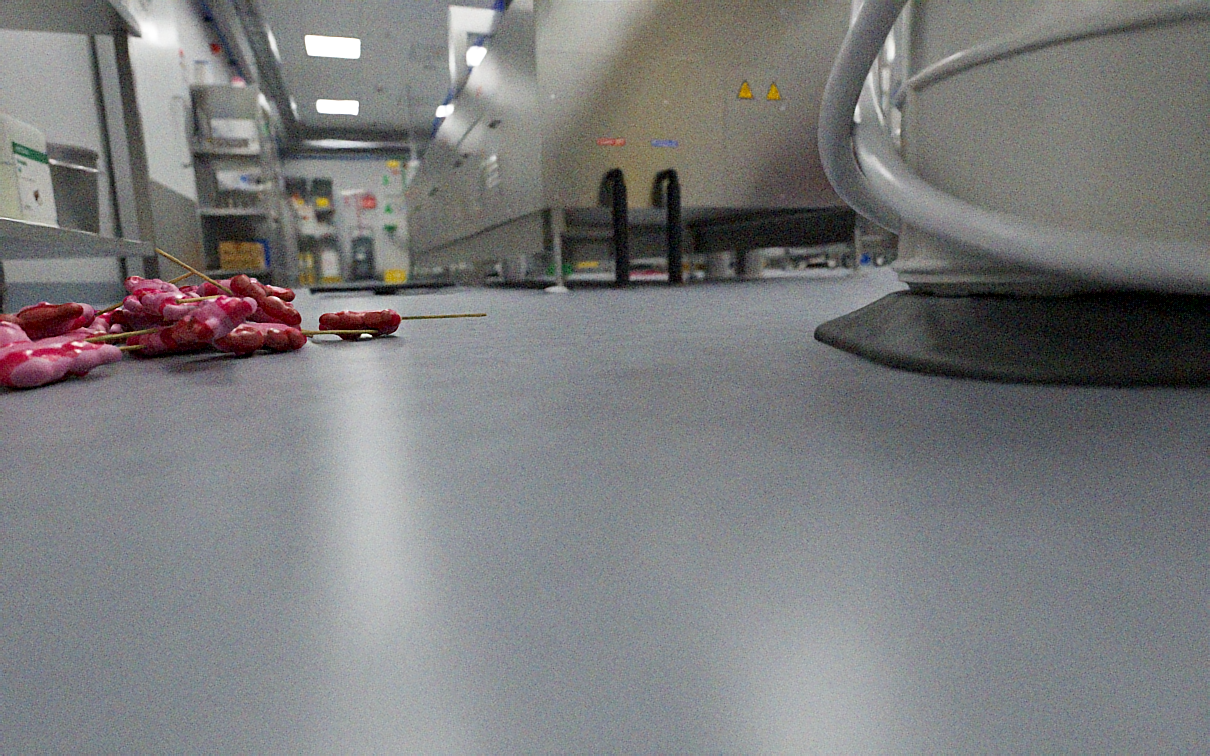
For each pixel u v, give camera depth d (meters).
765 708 0.098
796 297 1.265
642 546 0.158
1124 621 0.118
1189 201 0.346
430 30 7.693
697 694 0.102
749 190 2.503
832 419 0.277
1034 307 0.378
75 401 0.399
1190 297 0.350
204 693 0.107
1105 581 0.132
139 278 0.687
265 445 0.271
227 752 0.094
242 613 0.133
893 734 0.092
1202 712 0.094
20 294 2.215
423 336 0.745
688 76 2.365
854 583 0.135
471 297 2.026
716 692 0.103
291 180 11.975
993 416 0.271
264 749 0.094
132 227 3.184
